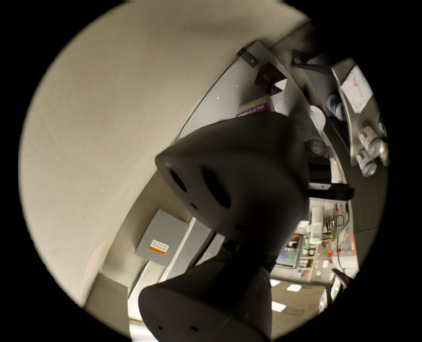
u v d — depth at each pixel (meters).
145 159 0.268
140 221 0.769
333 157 0.475
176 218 0.858
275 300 1.005
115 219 0.310
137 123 0.105
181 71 0.092
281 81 0.131
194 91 0.203
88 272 0.099
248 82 0.241
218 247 1.060
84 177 0.059
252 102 0.268
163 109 0.145
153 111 0.120
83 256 0.077
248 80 0.236
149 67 0.051
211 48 0.083
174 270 0.742
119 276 0.449
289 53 0.369
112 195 0.164
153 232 0.723
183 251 0.863
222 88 0.291
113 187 0.150
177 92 0.137
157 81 0.076
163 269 0.697
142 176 0.400
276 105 0.255
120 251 0.574
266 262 0.050
